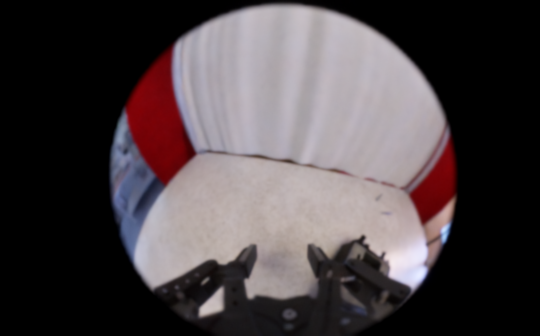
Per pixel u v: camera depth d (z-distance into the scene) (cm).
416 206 38.5
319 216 32.1
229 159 51.5
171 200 27.7
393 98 15.0
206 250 19.6
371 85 16.9
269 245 24.5
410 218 25.9
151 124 25.1
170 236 17.5
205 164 47.3
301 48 14.6
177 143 61.8
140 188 64.9
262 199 35.6
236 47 13.1
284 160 98.8
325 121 34.3
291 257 22.3
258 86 28.4
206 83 24.5
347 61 13.7
